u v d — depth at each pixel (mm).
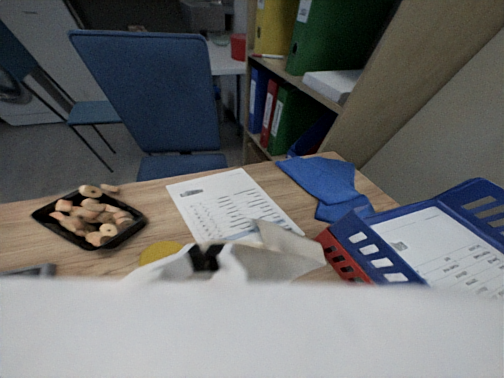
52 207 292
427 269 220
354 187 397
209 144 826
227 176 398
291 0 550
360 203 361
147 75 557
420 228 256
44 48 1316
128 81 563
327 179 399
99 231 300
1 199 1195
